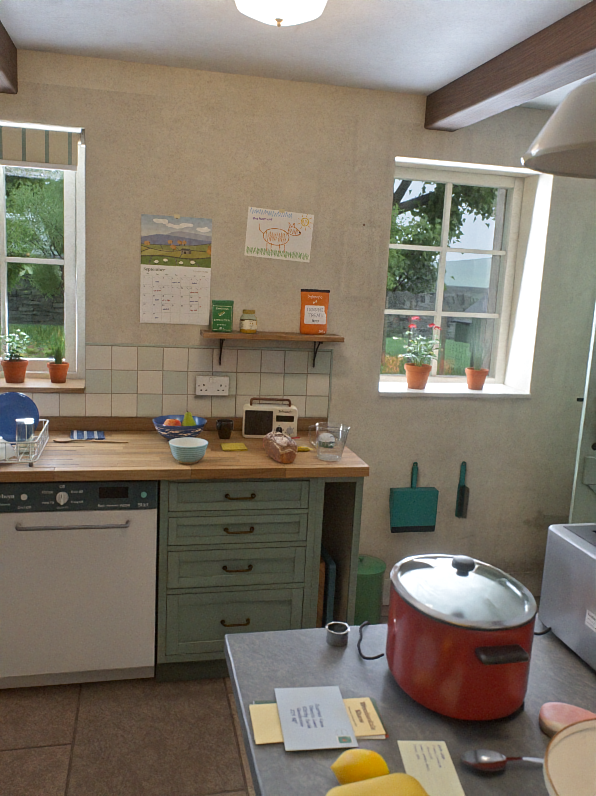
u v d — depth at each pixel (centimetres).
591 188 344.6
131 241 301.8
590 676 134.6
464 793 102.2
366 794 90.7
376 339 334.2
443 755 110.0
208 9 225.4
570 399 363.3
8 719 255.7
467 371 357.3
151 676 284.0
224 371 320.0
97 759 237.7
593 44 201.4
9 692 271.5
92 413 310.4
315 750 109.7
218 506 268.8
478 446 356.3
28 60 280.8
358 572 323.8
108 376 309.1
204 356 316.7
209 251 309.2
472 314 373.2
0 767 231.5
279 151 308.5
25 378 320.3
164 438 303.8
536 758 108.7
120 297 304.9
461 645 114.8
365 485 346.3
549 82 236.1
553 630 147.8
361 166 317.8
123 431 312.4
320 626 298.8
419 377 347.2
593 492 335.1
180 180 301.8
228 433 306.8
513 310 373.5
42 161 292.7
